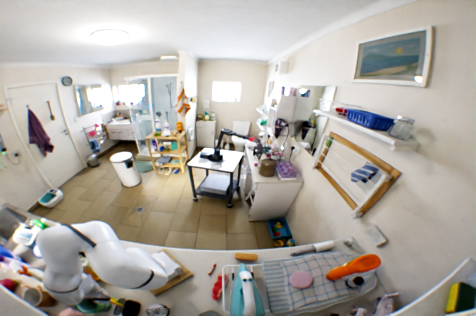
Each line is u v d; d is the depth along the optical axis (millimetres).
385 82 513
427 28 217
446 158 295
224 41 1458
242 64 2841
